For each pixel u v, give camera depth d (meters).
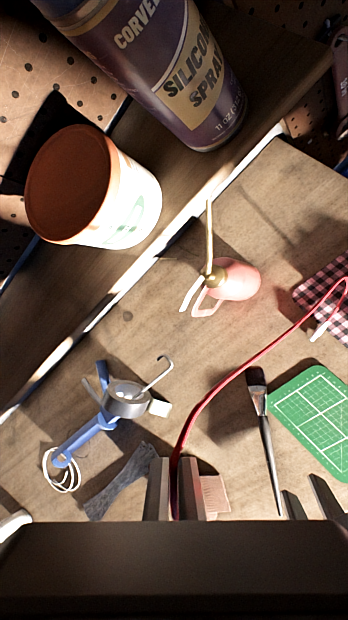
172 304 0.623
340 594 0.065
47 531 0.083
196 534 0.082
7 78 0.235
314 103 0.463
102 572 0.071
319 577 0.069
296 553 0.075
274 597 0.065
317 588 0.066
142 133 0.318
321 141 0.566
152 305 0.651
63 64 0.247
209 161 0.275
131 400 0.591
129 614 0.063
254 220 0.531
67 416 0.803
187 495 0.114
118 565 0.072
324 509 0.280
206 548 0.077
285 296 0.501
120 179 0.237
